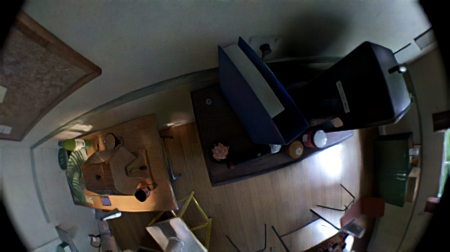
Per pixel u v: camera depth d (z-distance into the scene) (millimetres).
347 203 1316
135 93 496
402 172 711
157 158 741
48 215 416
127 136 756
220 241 1289
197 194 1374
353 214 896
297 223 1309
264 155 557
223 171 580
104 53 246
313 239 1256
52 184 656
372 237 1084
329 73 405
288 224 1311
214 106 616
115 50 257
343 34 337
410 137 665
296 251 1236
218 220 1332
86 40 177
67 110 385
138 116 837
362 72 254
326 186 1368
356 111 317
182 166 1413
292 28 331
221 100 619
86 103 422
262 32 346
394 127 1090
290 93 626
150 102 675
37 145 483
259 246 1272
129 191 526
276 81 305
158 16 217
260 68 332
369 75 231
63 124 478
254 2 231
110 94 449
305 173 1398
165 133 1458
